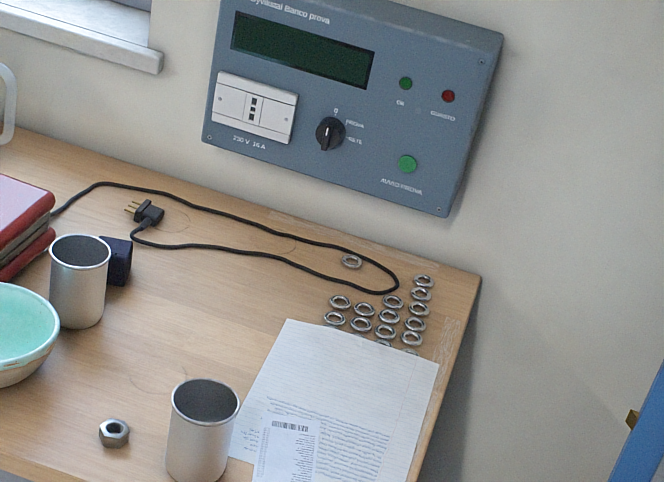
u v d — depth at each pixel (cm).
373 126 153.1
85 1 176.1
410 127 151.6
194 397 123.7
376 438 134.7
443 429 187.4
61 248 140.1
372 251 169.3
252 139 159.5
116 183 170.2
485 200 163.6
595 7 145.1
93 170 173.2
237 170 173.1
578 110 152.8
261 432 131.9
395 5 150.7
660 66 146.6
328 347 147.2
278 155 159.6
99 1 177.1
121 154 177.7
